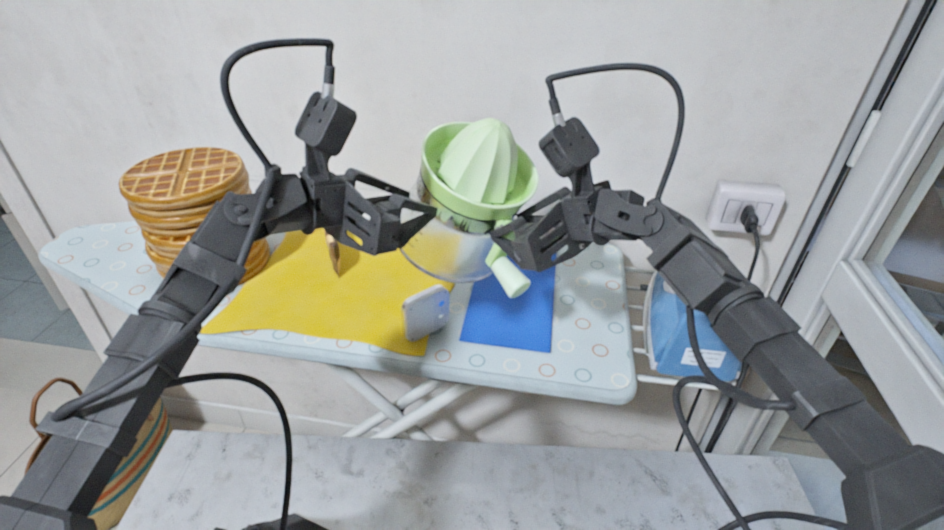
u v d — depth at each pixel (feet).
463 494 2.522
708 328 2.229
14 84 3.497
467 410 4.724
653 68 1.632
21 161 3.881
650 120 2.917
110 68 3.304
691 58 2.697
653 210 1.571
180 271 1.358
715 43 2.639
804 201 3.043
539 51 2.802
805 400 1.173
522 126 3.063
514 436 4.832
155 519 2.420
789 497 2.534
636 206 1.617
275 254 3.138
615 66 1.633
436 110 3.095
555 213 1.813
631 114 2.915
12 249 7.912
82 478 1.090
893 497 1.040
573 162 1.670
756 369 1.318
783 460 2.689
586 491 2.541
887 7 2.438
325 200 1.657
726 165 2.995
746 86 2.732
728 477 2.610
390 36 2.889
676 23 2.616
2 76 3.476
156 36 3.126
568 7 2.654
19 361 6.178
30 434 5.408
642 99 2.858
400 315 2.729
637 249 3.423
